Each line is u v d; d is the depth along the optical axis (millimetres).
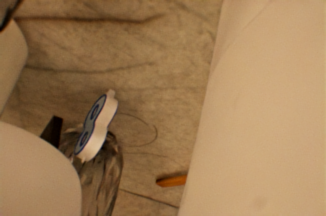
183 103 372
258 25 56
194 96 362
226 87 57
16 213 128
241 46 58
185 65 335
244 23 62
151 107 384
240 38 60
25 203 132
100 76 364
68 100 400
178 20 302
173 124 398
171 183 463
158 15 302
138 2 296
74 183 158
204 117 63
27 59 357
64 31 331
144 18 306
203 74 339
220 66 64
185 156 437
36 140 152
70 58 354
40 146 151
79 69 363
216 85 62
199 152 57
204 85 349
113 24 316
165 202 526
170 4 292
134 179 496
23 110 427
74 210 152
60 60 358
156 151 440
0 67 309
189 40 314
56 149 159
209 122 58
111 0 299
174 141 420
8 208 127
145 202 518
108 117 351
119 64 348
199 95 359
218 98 58
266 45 52
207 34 307
